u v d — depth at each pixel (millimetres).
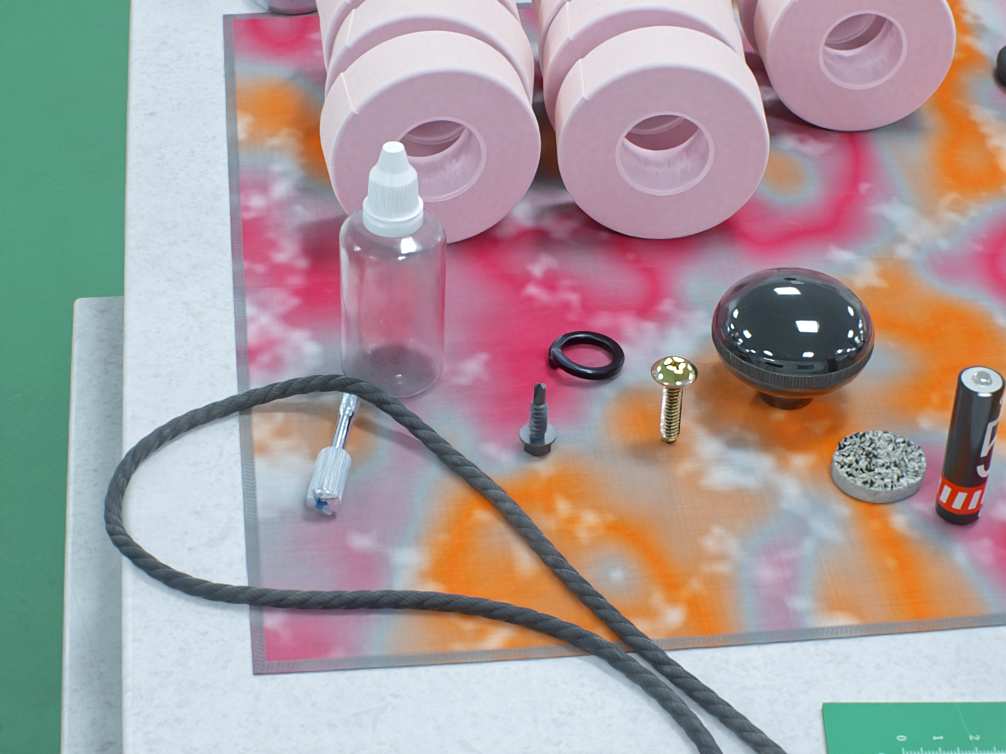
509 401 761
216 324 789
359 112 785
